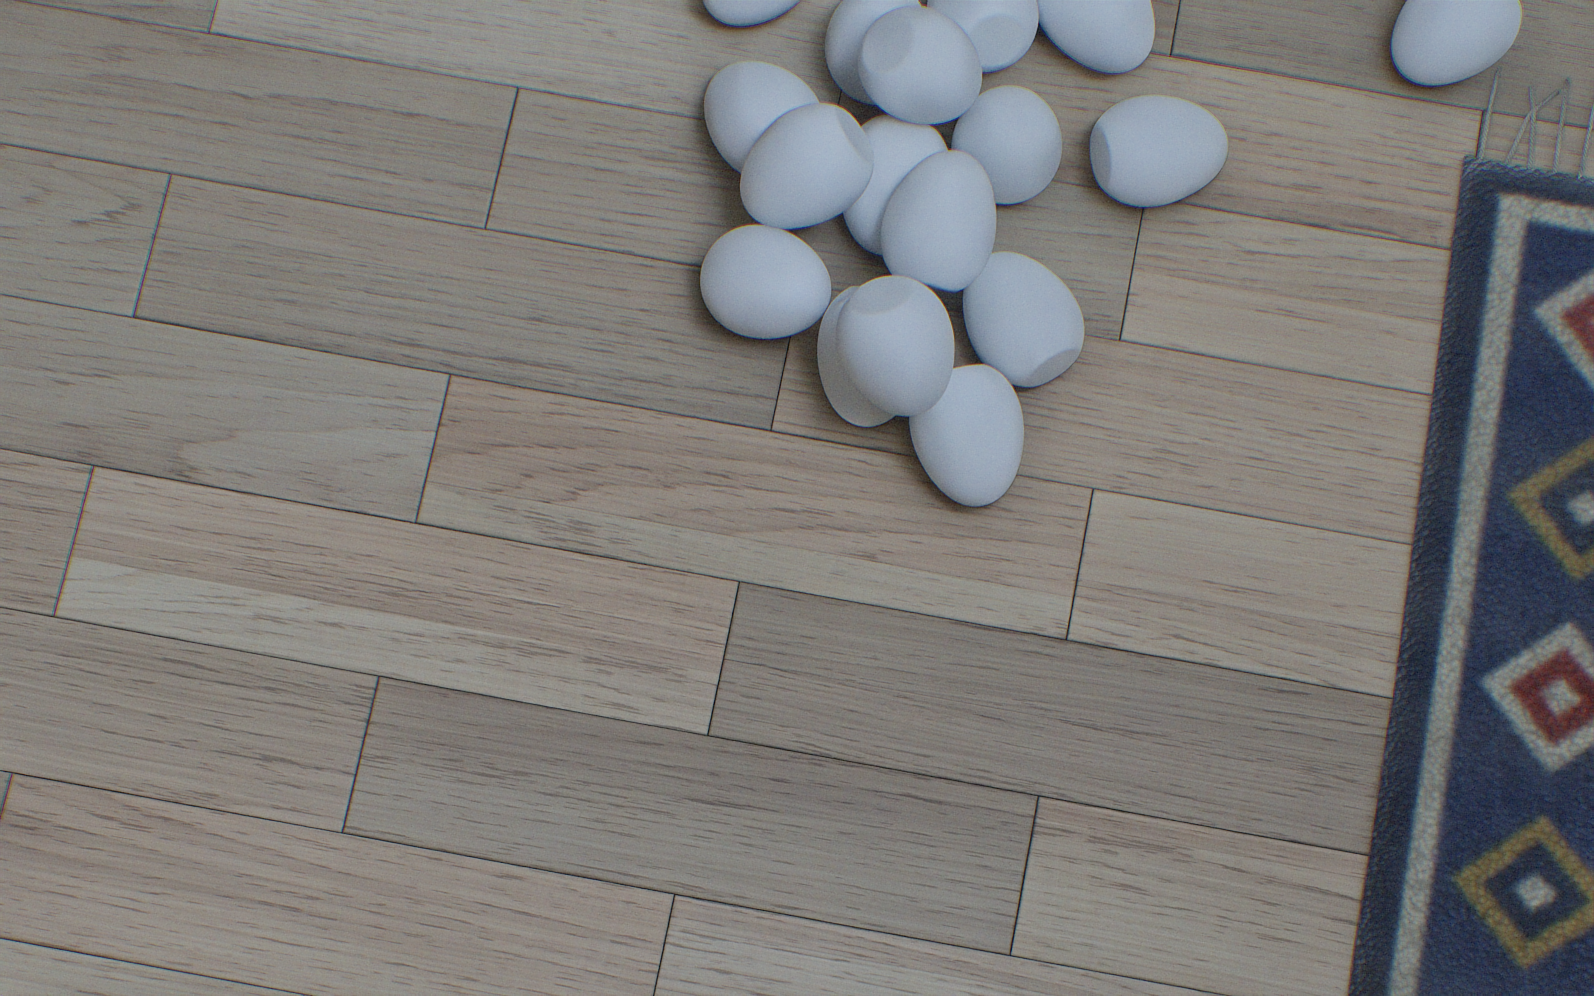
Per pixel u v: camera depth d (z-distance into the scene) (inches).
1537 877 65.43
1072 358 67.54
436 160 69.56
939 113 67.28
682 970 64.94
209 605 66.86
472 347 68.43
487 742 66.15
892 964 65.02
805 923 65.22
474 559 67.19
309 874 65.38
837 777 66.03
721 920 65.22
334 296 68.70
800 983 64.90
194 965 64.86
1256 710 66.51
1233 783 66.09
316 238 69.05
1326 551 67.43
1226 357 68.57
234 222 69.13
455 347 68.42
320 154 69.57
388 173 69.47
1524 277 68.89
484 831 65.65
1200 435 68.08
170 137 69.63
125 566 67.06
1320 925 65.33
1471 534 67.35
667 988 64.84
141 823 65.62
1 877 65.29
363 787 65.87
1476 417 68.04
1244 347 68.62
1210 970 65.06
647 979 64.89
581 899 65.30
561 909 65.24
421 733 66.18
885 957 65.06
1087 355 68.53
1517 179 69.54
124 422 67.90
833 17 68.82
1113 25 68.87
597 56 70.25
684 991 64.83
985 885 65.47
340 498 67.51
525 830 65.67
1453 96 70.22
